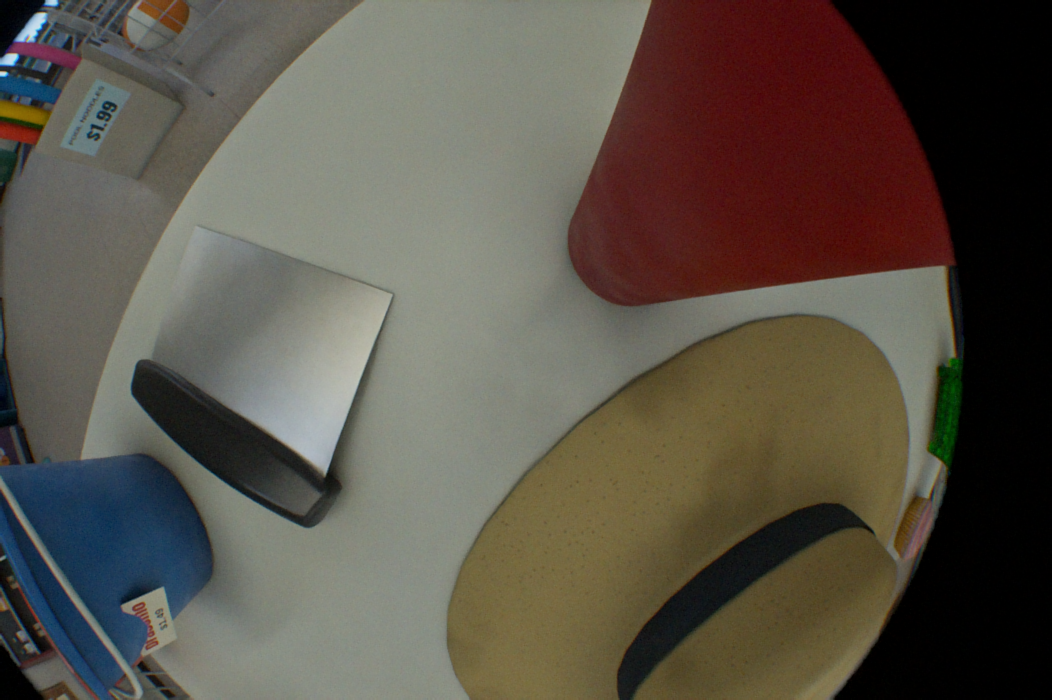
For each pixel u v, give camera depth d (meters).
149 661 1.711
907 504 0.085
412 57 0.165
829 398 0.116
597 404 0.157
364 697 0.204
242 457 0.172
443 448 0.174
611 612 0.144
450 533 0.177
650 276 0.083
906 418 0.093
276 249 0.189
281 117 0.185
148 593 0.138
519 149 0.157
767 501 0.122
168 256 0.212
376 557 0.188
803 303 0.127
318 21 0.956
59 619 0.070
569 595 0.153
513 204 0.160
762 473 0.125
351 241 0.178
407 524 0.182
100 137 0.863
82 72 0.563
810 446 0.117
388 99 0.169
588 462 0.154
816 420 0.118
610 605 0.145
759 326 0.132
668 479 0.141
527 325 0.162
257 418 0.184
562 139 0.152
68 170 1.461
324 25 0.952
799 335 0.124
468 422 0.171
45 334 1.568
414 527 0.181
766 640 0.066
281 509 0.165
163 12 0.581
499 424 0.168
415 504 0.180
